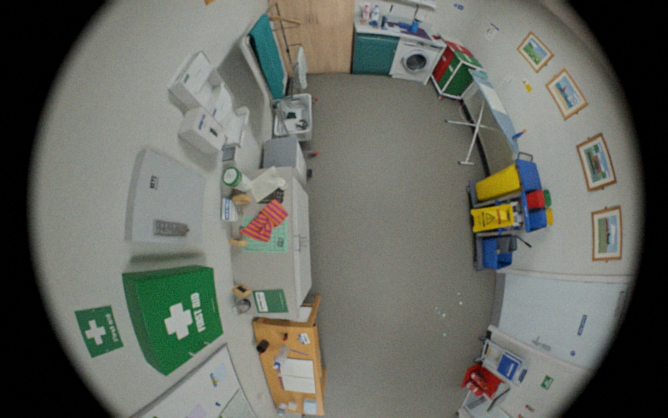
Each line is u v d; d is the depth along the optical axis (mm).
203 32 428
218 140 699
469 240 1830
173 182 460
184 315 373
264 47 696
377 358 1575
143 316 208
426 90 2264
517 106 1122
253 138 1316
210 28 459
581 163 425
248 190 1019
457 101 2170
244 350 811
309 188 1959
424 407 1289
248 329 949
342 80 2275
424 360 1534
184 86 416
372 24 1402
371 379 1502
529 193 957
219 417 271
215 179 833
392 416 1284
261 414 592
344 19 1310
